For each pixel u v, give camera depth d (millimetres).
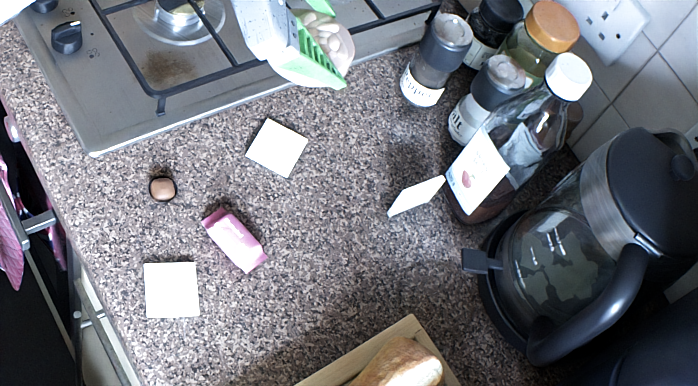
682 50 629
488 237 782
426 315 762
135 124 838
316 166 826
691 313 500
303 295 768
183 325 755
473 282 777
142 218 798
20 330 1713
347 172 824
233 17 900
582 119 807
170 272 770
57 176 816
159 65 868
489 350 748
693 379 452
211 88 858
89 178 815
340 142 838
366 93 865
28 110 847
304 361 742
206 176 818
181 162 824
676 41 632
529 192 821
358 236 794
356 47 888
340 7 912
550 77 606
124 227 794
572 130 830
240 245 765
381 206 809
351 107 857
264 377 736
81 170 819
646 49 674
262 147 827
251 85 859
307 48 525
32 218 1027
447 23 749
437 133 847
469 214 779
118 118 841
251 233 794
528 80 764
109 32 844
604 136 783
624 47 692
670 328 507
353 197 812
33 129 837
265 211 803
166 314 753
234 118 847
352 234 795
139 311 760
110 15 897
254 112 851
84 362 1365
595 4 703
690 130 650
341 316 760
